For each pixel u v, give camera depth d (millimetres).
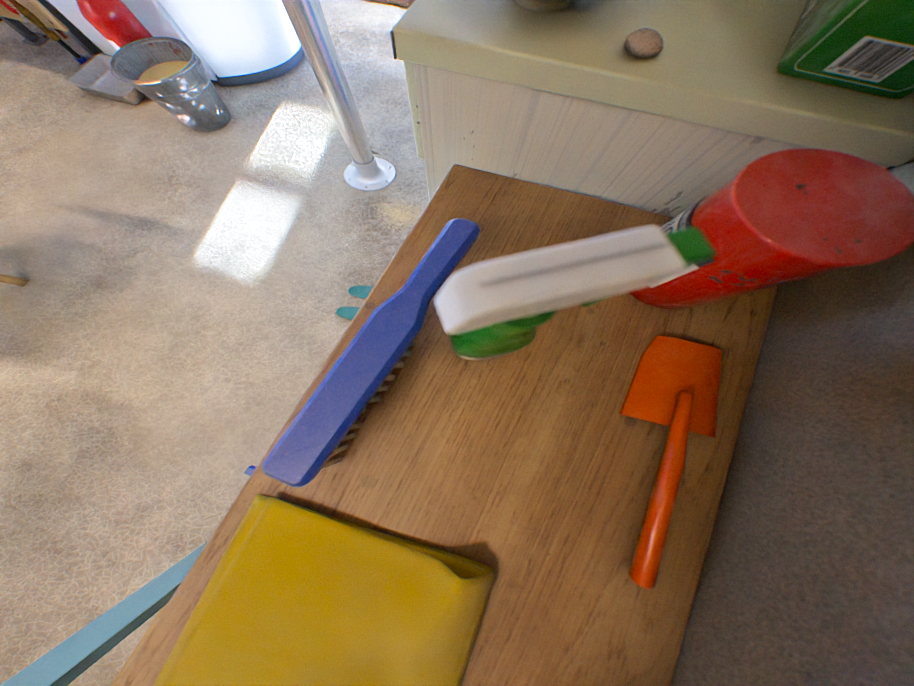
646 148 299
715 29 253
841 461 191
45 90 1417
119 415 1013
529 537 240
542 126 310
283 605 225
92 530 921
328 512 246
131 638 848
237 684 212
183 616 228
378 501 248
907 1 185
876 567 158
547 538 239
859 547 167
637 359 277
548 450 257
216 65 1304
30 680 426
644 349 280
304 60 1452
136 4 1115
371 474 253
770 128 245
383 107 1367
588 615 226
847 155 181
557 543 238
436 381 274
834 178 175
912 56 205
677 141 283
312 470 197
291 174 1272
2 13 1348
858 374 205
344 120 961
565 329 286
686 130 270
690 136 275
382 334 219
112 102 1392
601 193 377
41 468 971
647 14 259
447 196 327
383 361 214
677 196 346
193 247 1183
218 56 1271
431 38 257
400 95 1385
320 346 1069
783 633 177
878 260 163
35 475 965
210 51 1249
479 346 209
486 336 190
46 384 1044
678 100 246
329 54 770
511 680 216
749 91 234
